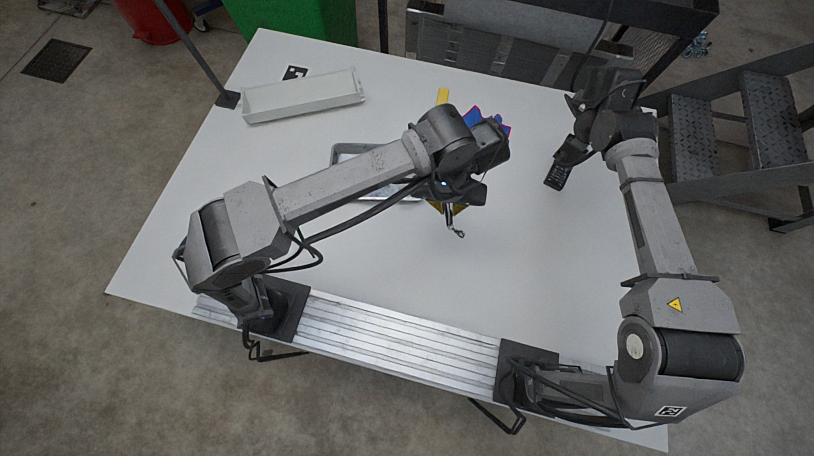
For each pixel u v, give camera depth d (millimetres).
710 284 313
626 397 337
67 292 1454
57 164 1686
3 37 1999
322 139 925
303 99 966
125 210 1600
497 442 1272
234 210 339
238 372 1348
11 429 1264
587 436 1284
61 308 1429
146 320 1416
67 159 1698
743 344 1416
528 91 999
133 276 778
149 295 762
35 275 1479
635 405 328
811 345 1419
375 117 956
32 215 1583
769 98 1404
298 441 1263
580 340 740
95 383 1325
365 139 928
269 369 1353
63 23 2049
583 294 778
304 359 1369
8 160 1691
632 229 365
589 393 412
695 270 320
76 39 2002
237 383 1333
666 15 831
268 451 1250
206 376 1340
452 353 690
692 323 298
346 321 710
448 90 921
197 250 344
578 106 557
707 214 1638
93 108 1817
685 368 291
